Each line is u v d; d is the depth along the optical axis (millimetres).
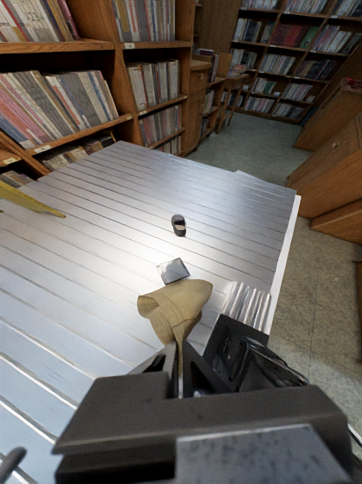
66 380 261
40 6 430
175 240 442
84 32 614
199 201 547
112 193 540
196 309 154
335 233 1295
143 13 645
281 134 2616
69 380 261
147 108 947
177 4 811
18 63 555
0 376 258
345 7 1738
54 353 281
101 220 466
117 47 623
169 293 227
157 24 715
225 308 322
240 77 1826
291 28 2002
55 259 384
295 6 1854
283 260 431
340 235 1292
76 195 527
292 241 1276
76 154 757
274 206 559
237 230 480
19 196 337
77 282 366
